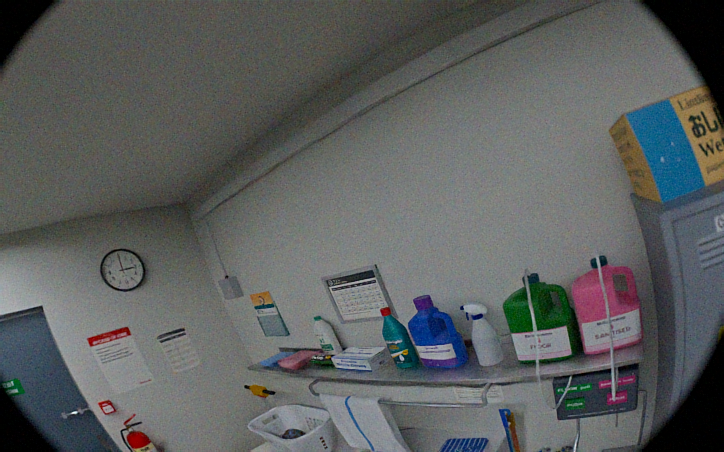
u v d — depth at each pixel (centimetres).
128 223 191.0
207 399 183.1
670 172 41.0
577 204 83.0
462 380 88.0
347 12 80.1
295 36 86.1
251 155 167.7
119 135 103.0
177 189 191.9
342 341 154.4
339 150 132.5
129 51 63.4
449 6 85.4
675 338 36.5
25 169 86.8
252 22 72.8
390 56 109.1
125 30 55.0
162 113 102.5
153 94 88.6
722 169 33.1
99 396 135.3
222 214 196.1
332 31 88.7
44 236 145.9
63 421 115.1
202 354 195.4
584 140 77.5
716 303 30.5
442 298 117.5
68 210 145.7
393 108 113.9
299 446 123.6
